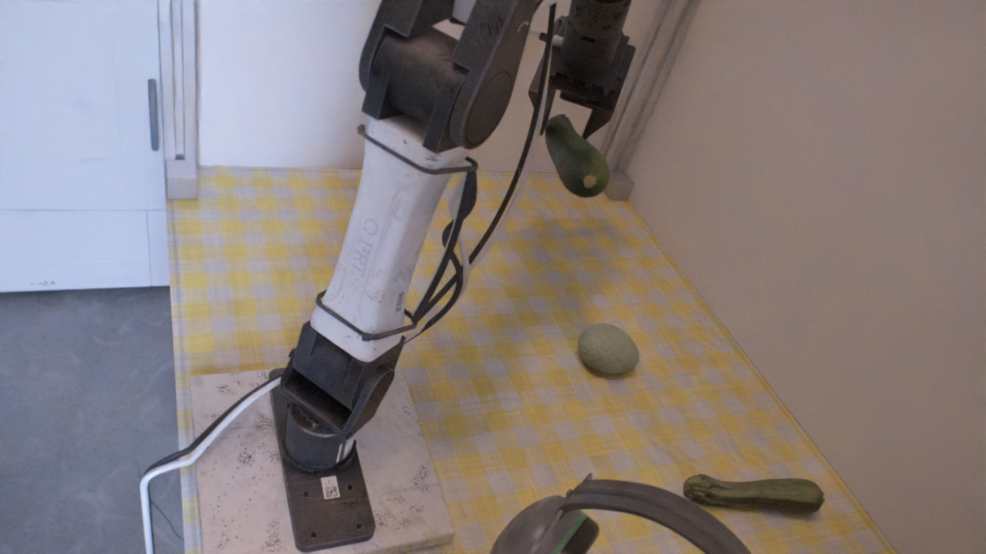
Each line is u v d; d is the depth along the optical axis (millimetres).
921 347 763
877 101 798
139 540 1370
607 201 1211
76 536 1346
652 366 929
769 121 939
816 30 867
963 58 711
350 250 554
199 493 629
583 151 733
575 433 811
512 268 1009
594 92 757
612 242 1121
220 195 968
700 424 872
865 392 827
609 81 756
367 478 681
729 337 1015
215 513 619
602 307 994
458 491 717
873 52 799
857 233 828
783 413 924
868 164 811
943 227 736
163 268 1786
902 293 780
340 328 583
